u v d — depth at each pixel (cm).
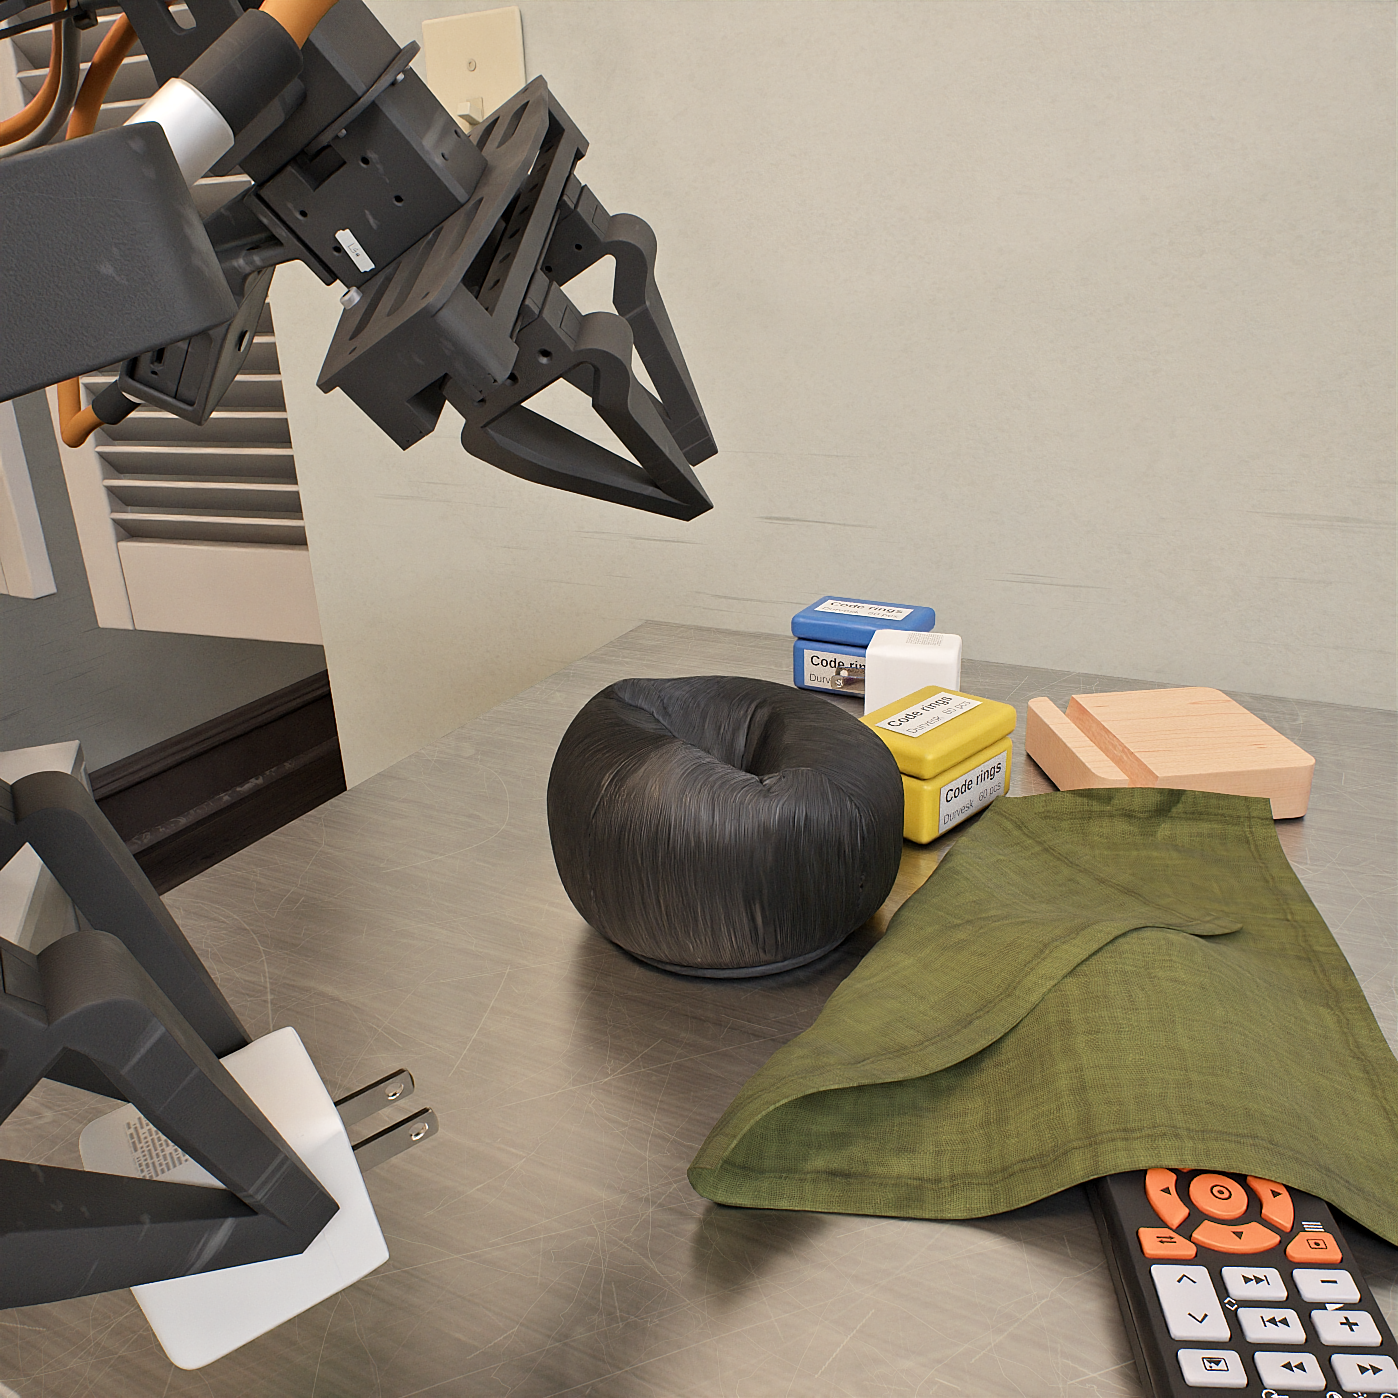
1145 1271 23.7
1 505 117.0
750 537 70.5
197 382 34.1
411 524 82.6
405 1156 30.0
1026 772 50.0
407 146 29.5
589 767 36.4
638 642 68.6
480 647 83.5
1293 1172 25.6
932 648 52.6
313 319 80.5
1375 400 53.2
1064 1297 25.2
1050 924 35.1
